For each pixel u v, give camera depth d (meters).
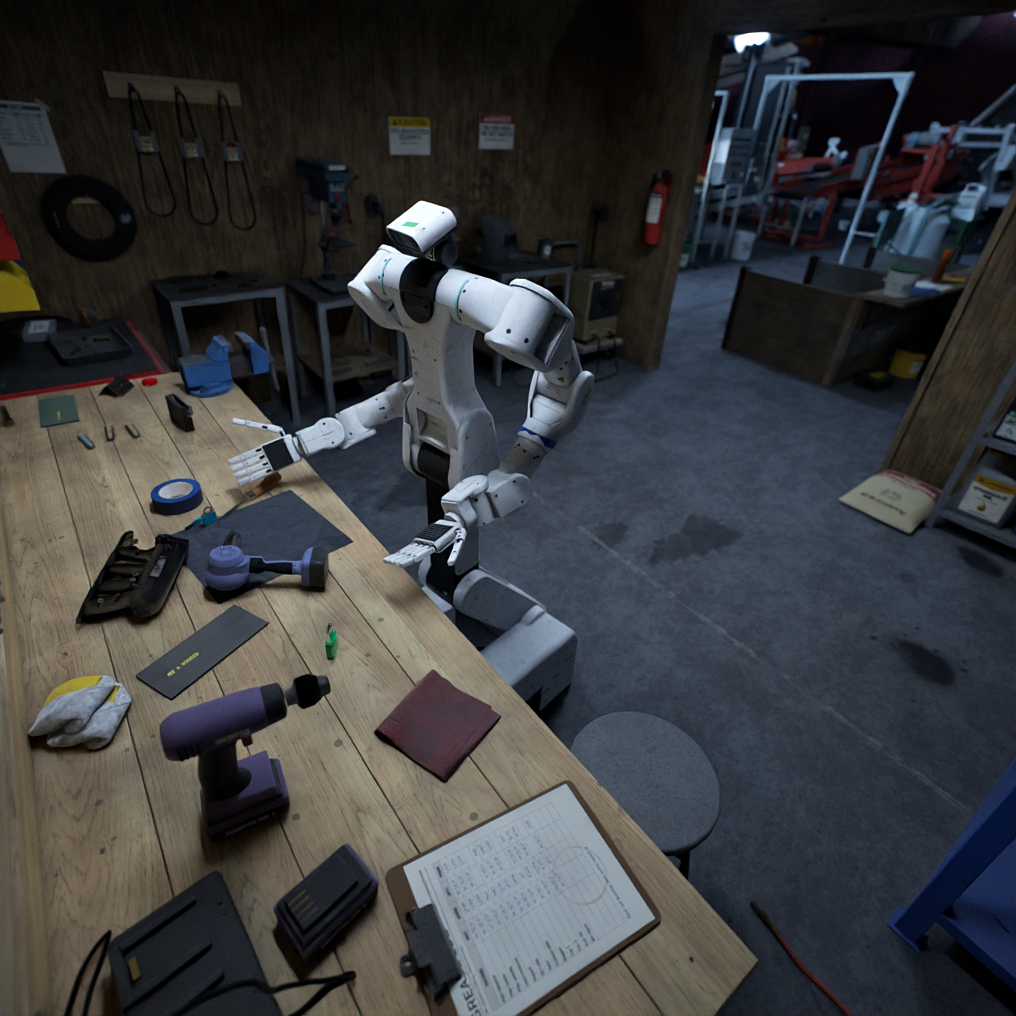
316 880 0.797
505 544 2.991
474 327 1.224
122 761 0.981
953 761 2.103
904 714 2.255
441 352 1.315
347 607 1.300
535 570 2.837
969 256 10.587
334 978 0.725
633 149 4.582
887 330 5.136
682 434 4.117
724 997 0.765
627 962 0.788
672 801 1.267
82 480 1.656
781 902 1.694
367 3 3.455
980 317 3.203
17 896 0.741
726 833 1.844
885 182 11.049
